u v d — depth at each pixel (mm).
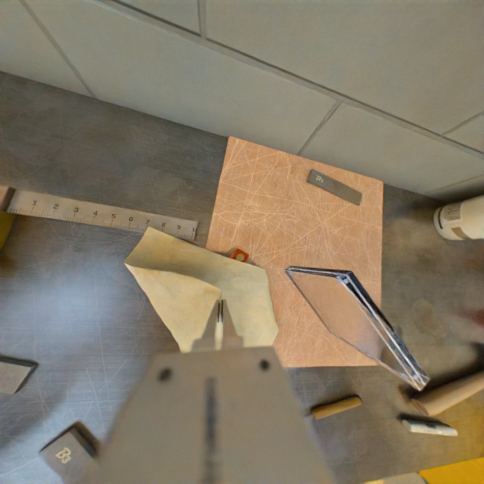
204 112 240
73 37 171
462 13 126
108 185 228
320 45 154
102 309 208
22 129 212
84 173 223
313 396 258
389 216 347
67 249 207
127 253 222
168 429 50
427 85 174
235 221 262
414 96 186
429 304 342
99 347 202
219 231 254
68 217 205
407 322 322
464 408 328
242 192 271
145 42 168
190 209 250
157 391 62
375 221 332
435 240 371
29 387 183
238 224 262
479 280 390
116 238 222
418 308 333
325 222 303
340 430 261
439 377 323
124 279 218
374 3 127
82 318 202
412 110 201
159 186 244
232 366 75
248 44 160
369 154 281
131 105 244
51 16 157
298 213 292
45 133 218
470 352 352
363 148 270
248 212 269
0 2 152
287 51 161
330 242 300
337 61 164
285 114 227
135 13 148
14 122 211
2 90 213
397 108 201
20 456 174
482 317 375
